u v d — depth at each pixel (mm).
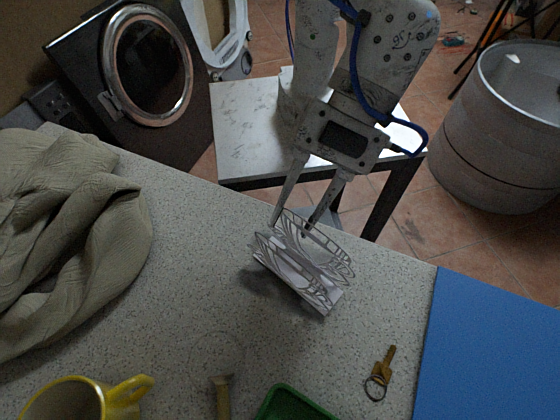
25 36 1014
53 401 312
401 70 290
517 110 1187
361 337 405
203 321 418
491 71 1604
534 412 348
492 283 1366
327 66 573
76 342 404
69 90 1150
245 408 362
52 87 1087
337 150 341
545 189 1382
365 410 360
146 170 568
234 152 640
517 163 1308
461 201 1612
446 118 1604
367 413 359
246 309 426
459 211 1578
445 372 371
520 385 363
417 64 293
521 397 356
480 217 1557
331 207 1307
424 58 293
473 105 1357
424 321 415
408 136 662
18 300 392
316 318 419
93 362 391
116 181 447
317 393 370
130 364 389
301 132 332
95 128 1385
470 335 394
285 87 639
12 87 1031
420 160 660
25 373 385
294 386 374
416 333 407
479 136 1364
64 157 477
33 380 380
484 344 388
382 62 286
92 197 438
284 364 388
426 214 1570
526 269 1401
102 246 422
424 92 2120
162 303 432
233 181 610
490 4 2828
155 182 552
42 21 1045
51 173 450
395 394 369
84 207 435
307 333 408
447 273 440
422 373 371
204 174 1729
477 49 1941
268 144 652
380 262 463
